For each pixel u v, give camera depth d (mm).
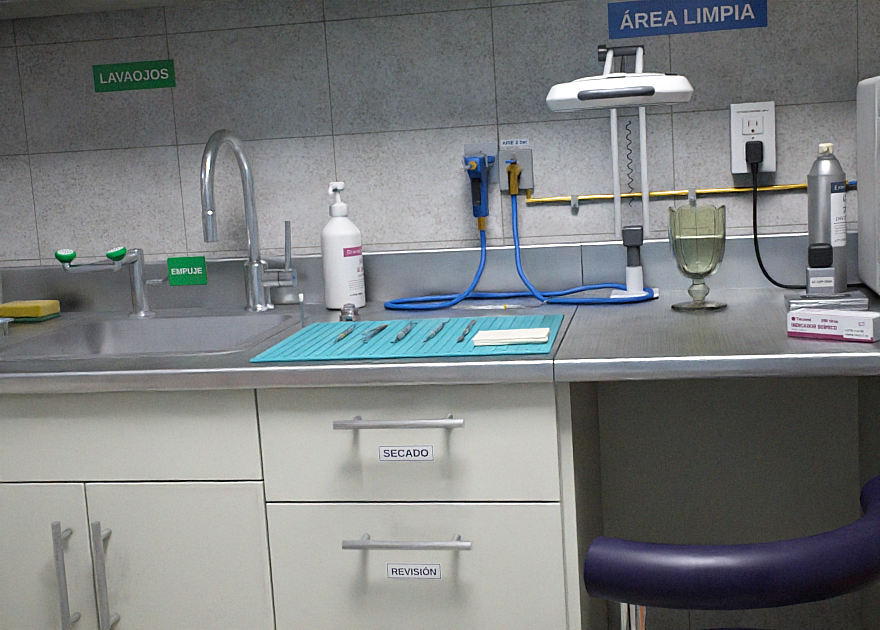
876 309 1637
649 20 1932
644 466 2021
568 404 1462
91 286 2157
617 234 1905
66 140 2162
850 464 1954
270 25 2056
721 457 1993
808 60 1895
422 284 2037
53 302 2103
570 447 1470
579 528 1530
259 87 2077
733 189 1936
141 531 1582
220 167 2113
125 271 2140
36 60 2150
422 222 2056
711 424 1988
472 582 1502
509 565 1489
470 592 1504
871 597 1879
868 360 1346
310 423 1512
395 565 1518
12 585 1632
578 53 1962
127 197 2155
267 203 2106
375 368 1462
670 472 2014
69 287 2166
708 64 1925
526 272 1998
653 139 1959
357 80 2041
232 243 2130
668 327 1596
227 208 2122
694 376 1387
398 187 2055
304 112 2068
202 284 1999
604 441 2028
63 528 1604
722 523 2009
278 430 1522
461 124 2018
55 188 2180
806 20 1886
